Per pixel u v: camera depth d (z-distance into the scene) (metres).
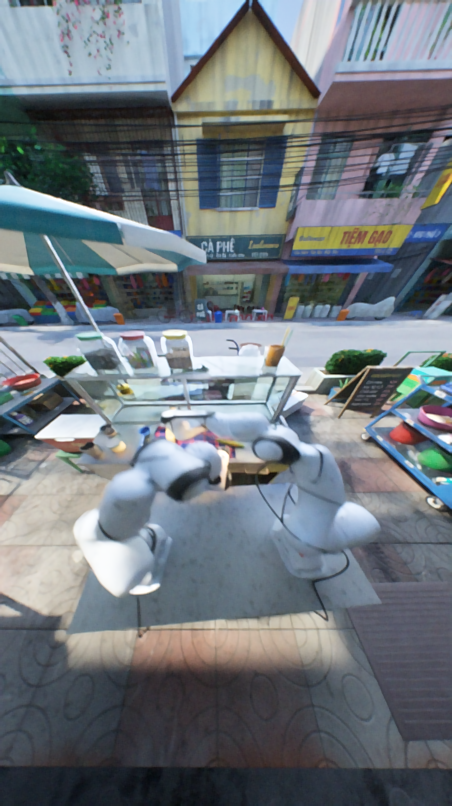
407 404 2.479
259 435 0.472
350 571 0.594
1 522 1.286
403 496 1.400
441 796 0.578
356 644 0.825
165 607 0.533
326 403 2.465
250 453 0.899
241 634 0.854
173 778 0.605
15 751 0.644
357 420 2.200
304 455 0.434
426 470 1.404
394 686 0.735
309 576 0.580
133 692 0.735
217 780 0.601
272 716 0.690
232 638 0.845
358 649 0.814
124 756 0.635
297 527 0.429
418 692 0.724
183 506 0.780
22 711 0.705
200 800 0.578
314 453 0.427
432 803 0.570
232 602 0.540
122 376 0.825
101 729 0.674
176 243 0.966
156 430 1.055
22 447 1.904
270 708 0.703
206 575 0.591
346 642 0.830
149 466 0.374
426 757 0.626
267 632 0.858
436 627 0.860
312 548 0.399
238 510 0.763
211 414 0.580
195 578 0.586
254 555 0.634
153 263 1.882
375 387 1.923
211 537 0.681
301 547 0.406
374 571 1.035
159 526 0.712
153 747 0.646
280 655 0.804
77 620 0.515
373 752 0.634
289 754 0.633
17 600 0.960
